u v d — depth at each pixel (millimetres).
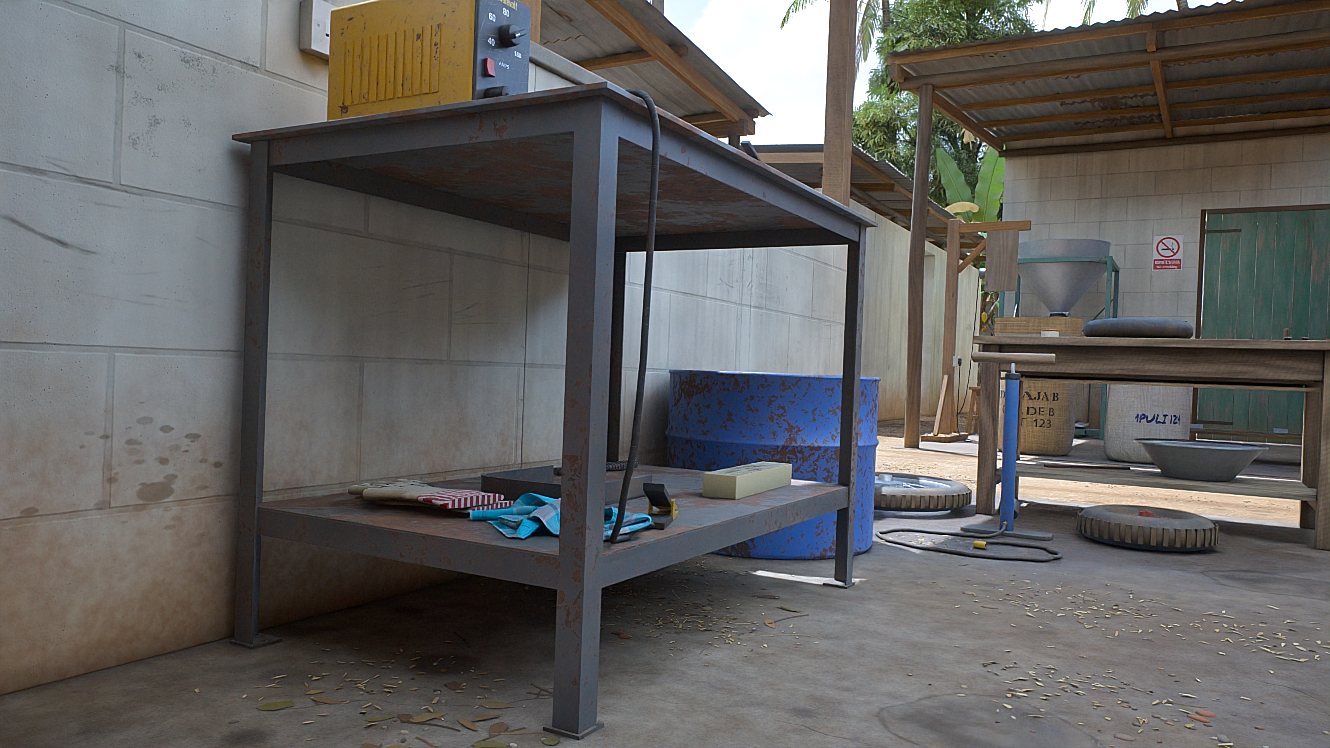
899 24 34463
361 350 1729
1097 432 8314
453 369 1945
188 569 1447
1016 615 1856
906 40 34228
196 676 1326
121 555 1355
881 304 10139
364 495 1477
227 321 1488
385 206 1766
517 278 2115
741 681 1395
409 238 1823
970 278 13992
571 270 1169
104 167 1313
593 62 5608
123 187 1337
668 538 1346
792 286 3540
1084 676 1482
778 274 3418
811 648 1577
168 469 1412
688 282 2821
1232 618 1899
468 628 1618
